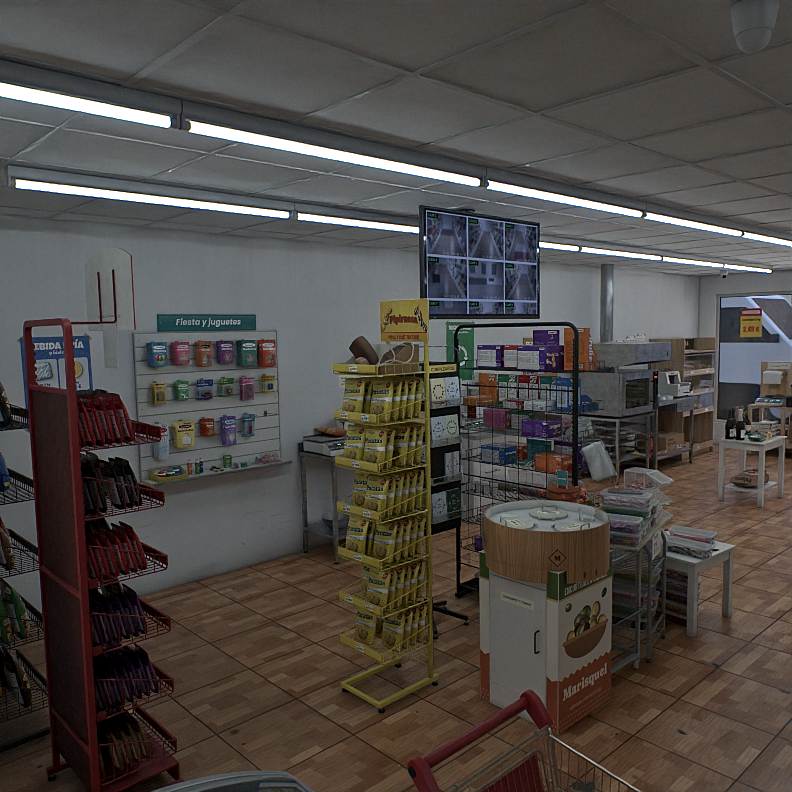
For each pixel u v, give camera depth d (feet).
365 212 14.514
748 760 9.831
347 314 20.167
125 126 8.310
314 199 13.113
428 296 13.521
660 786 9.312
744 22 5.344
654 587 13.425
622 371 27.487
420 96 7.428
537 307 15.926
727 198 13.820
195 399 17.036
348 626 14.536
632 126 8.702
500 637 11.199
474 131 8.739
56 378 14.896
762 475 23.142
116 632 8.781
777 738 10.341
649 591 12.600
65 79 6.569
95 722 8.494
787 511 22.776
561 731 10.584
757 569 17.457
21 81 6.343
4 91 6.275
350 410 11.325
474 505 21.909
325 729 10.791
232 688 12.087
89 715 8.440
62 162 9.975
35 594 14.859
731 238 20.268
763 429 24.165
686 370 31.627
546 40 6.045
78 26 5.602
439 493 13.885
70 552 8.583
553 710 10.547
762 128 8.906
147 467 16.312
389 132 8.769
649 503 13.080
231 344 17.372
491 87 7.198
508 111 7.997
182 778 9.665
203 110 7.517
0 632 10.283
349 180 11.516
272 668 12.780
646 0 5.331
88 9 5.313
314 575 17.613
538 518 11.533
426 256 13.425
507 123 8.423
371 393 11.373
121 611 8.794
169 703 11.634
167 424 16.275
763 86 7.325
